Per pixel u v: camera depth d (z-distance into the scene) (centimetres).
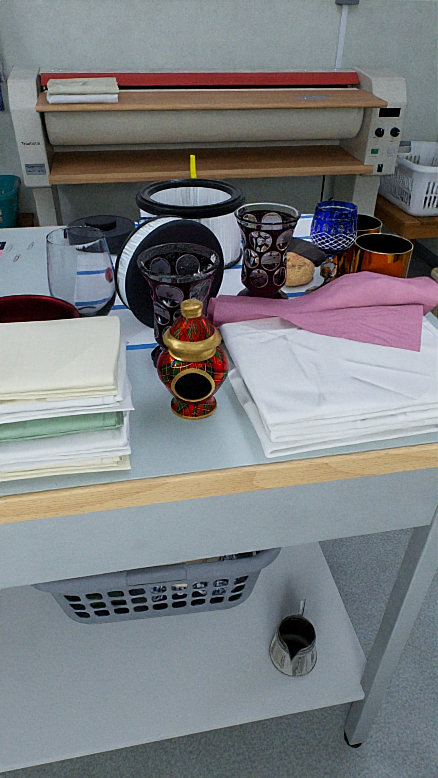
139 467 51.3
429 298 69.9
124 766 108.5
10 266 90.0
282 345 62.2
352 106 217.4
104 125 222.8
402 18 266.1
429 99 291.3
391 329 65.4
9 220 250.8
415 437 55.5
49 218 243.8
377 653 91.8
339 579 144.8
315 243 75.3
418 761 110.0
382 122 236.8
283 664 99.6
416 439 55.3
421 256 331.0
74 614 105.4
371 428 53.5
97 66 254.0
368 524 67.5
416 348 61.8
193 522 61.0
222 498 59.5
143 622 110.6
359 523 67.1
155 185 92.2
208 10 249.3
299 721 115.8
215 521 61.6
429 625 134.3
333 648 106.7
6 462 47.9
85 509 50.2
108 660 104.1
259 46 261.7
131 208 295.7
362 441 54.5
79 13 241.0
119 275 69.6
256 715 96.4
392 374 57.7
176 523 60.6
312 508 63.6
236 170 226.5
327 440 53.6
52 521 56.7
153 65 258.0
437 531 70.5
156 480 50.0
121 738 93.1
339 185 279.6
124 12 243.8
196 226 69.1
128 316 76.0
